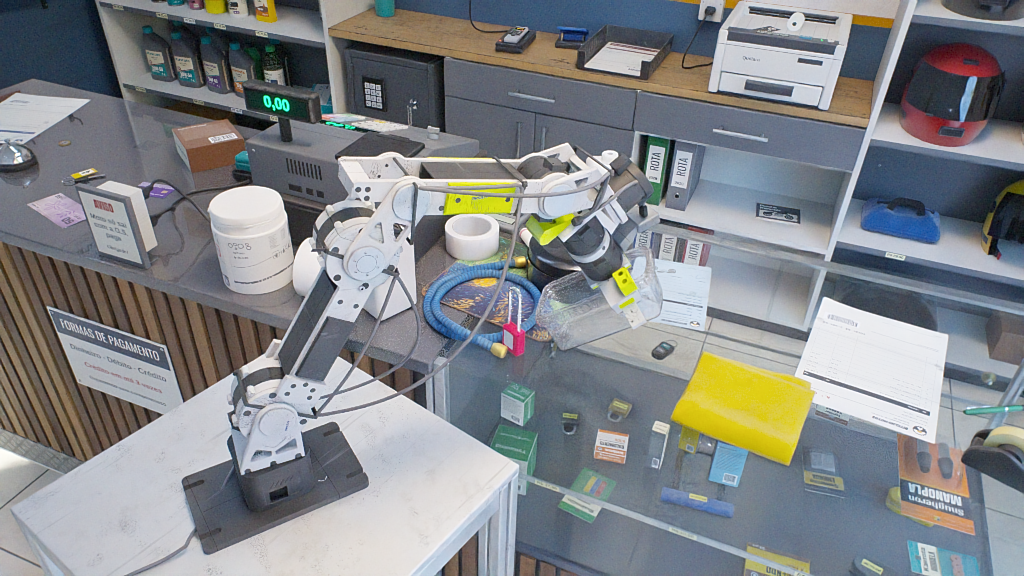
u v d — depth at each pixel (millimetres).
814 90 2256
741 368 1217
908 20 2082
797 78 2259
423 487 999
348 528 943
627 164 945
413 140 1503
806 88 2262
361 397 1133
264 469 920
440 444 1061
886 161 2626
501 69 2614
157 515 953
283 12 3171
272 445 906
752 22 2438
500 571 1128
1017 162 2168
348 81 2930
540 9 2829
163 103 3646
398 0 3039
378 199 794
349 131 1496
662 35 2688
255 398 866
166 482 995
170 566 895
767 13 2481
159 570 890
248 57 3224
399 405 1122
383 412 1109
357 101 2965
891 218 2496
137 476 1002
